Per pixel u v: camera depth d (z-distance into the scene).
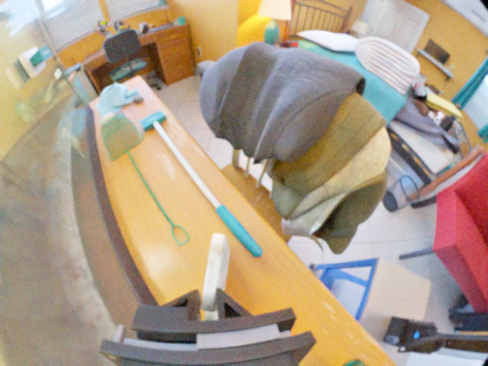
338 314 0.201
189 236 0.263
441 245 0.522
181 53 1.571
